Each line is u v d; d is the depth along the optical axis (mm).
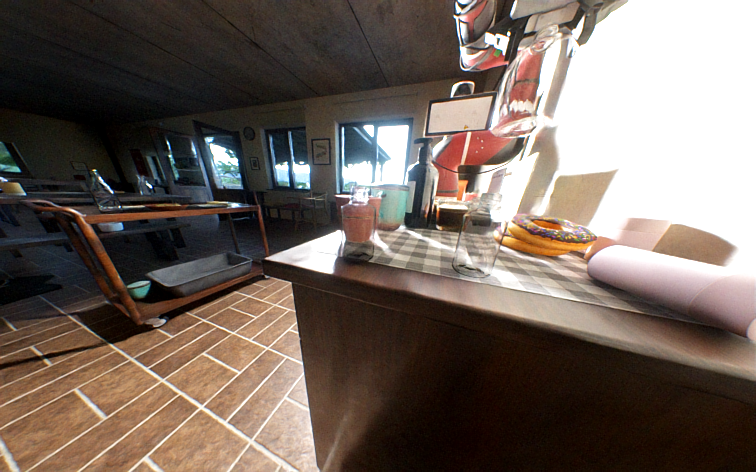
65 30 1833
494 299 150
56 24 1765
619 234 229
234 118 3614
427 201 392
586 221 347
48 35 1912
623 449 146
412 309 155
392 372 213
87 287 1279
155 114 4078
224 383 714
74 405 621
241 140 3736
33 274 1407
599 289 175
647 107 275
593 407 143
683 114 230
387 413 244
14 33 1909
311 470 506
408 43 1769
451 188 748
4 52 2223
